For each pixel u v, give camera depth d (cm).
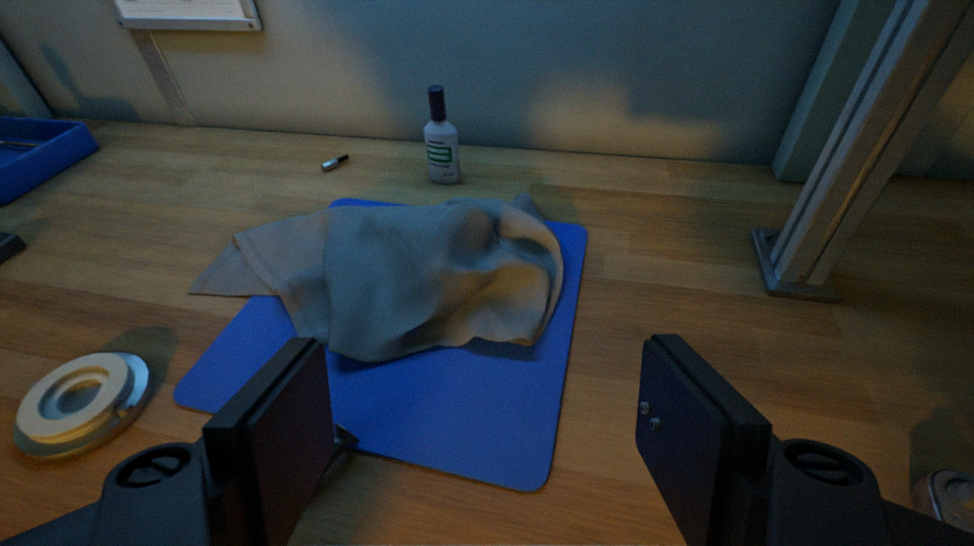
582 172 63.1
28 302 50.1
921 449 33.5
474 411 37.2
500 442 35.2
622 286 47.0
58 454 35.8
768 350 40.4
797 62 54.0
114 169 71.0
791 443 7.2
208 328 45.9
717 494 7.8
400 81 67.4
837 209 39.3
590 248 51.5
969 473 32.1
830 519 5.8
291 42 67.4
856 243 49.8
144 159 72.9
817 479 6.6
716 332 42.1
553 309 44.2
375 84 68.7
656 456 10.3
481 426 36.3
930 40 30.3
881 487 31.7
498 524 31.4
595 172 62.9
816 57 53.3
